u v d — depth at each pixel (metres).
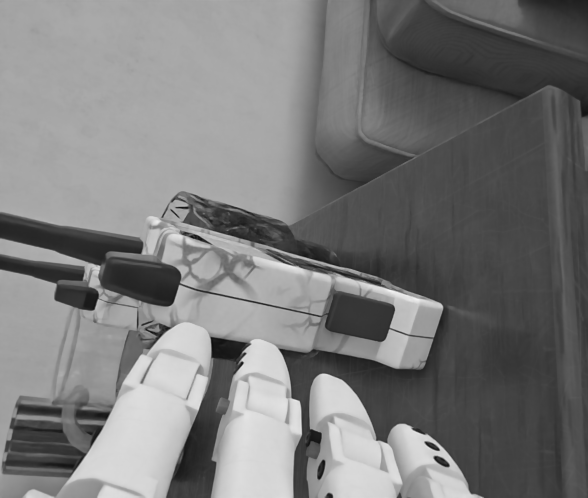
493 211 0.214
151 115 0.618
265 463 0.086
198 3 0.686
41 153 0.547
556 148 0.199
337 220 0.320
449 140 0.248
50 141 0.554
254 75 0.706
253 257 0.176
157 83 0.631
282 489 0.081
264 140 0.692
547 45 0.554
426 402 0.222
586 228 0.193
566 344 0.177
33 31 0.570
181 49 0.658
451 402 0.211
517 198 0.206
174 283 0.169
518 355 0.189
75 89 0.579
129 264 0.164
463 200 0.231
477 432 0.197
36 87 0.559
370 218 0.289
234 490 0.078
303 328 0.188
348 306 0.200
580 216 0.193
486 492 0.188
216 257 0.169
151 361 0.102
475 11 0.532
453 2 0.527
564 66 0.578
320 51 0.776
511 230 0.204
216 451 0.099
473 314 0.211
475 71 0.597
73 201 0.552
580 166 0.201
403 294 0.213
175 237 0.171
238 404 0.100
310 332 0.190
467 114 0.623
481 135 0.231
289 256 0.231
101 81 0.596
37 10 0.577
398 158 0.592
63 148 0.559
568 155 0.198
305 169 0.716
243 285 0.175
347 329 0.202
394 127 0.583
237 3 0.718
